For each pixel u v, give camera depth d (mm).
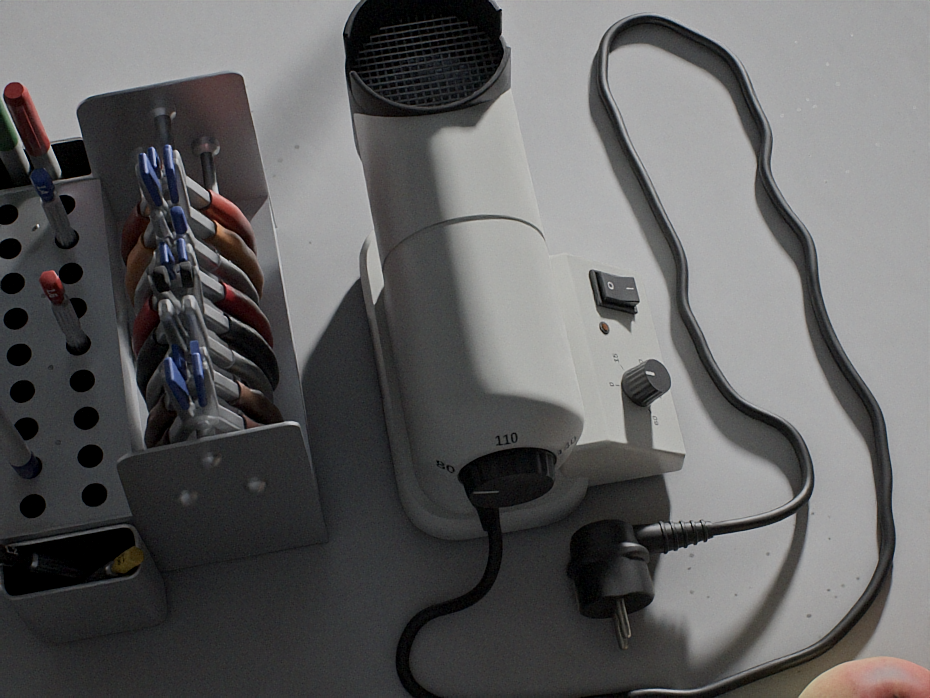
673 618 862
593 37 1008
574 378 792
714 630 859
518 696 847
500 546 838
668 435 870
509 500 795
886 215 956
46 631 837
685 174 969
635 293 891
